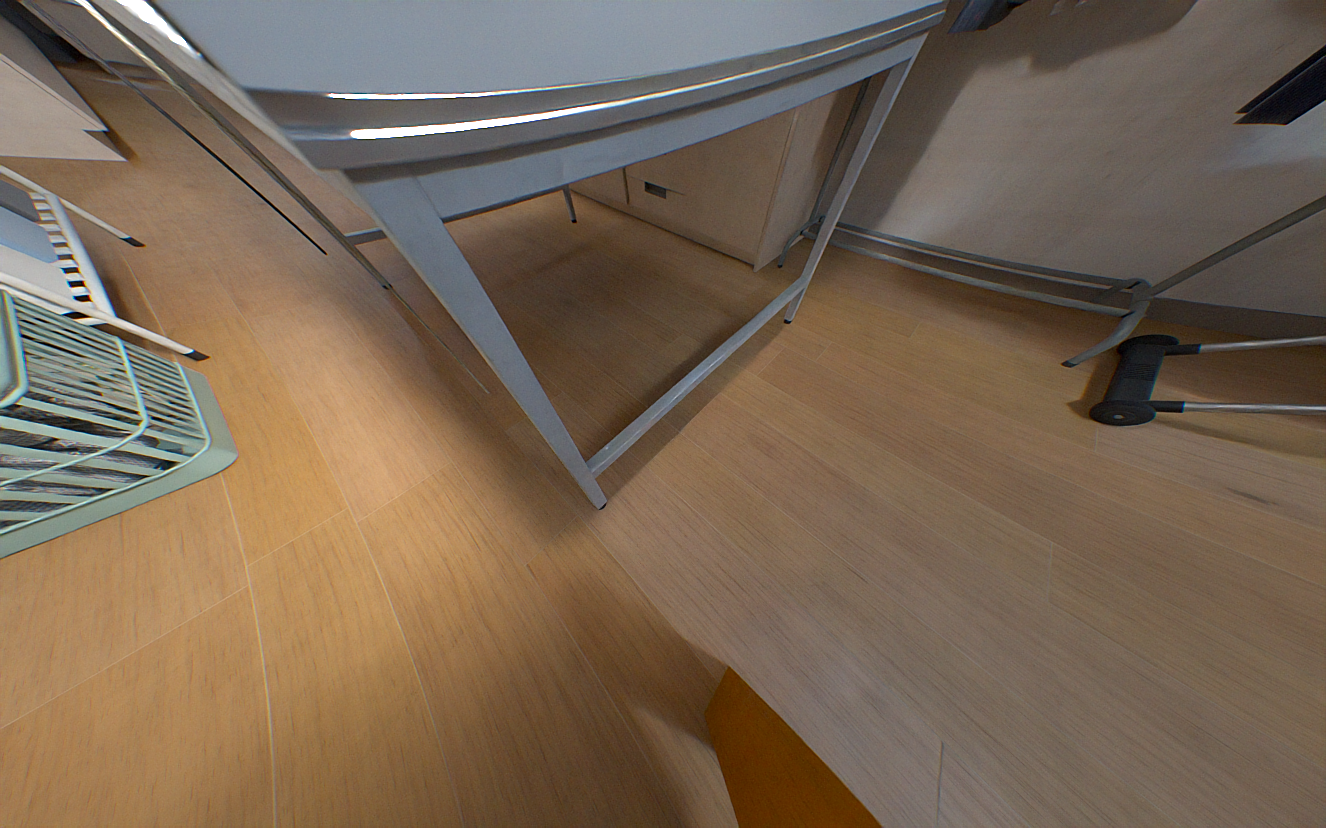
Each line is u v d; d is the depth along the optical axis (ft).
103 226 4.748
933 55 3.908
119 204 5.628
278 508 2.594
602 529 2.453
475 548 2.370
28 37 9.303
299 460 2.852
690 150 4.528
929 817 1.683
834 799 0.720
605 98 0.806
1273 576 2.422
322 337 3.886
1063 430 3.088
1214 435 3.079
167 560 2.407
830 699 1.882
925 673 1.971
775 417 3.156
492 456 2.861
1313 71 2.654
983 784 1.754
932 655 2.022
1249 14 3.115
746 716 1.308
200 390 3.220
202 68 0.584
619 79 0.811
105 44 9.606
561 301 4.453
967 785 1.747
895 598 2.192
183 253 4.898
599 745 1.765
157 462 2.646
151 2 0.465
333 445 2.943
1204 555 2.470
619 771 1.715
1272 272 3.623
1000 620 2.150
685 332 4.019
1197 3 3.168
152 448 2.517
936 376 3.530
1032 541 2.459
